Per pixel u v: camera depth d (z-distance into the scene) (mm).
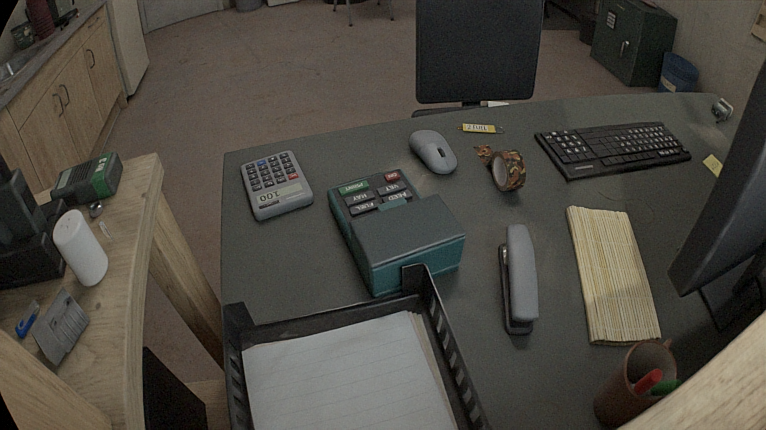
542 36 3034
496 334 511
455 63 1299
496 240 619
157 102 2454
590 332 495
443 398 446
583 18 2877
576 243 600
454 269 575
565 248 604
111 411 269
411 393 451
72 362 295
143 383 578
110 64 2130
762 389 175
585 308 525
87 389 278
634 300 521
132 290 371
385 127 826
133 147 2106
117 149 2108
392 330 509
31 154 1164
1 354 147
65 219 331
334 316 531
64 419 188
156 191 504
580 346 489
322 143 794
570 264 583
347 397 448
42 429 161
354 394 451
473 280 570
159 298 1411
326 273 584
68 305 320
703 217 357
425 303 535
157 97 2506
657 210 654
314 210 670
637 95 947
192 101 2413
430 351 493
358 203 625
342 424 425
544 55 2767
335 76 2524
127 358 316
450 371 471
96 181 439
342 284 571
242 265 594
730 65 1772
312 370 472
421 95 1372
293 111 2253
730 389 182
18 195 298
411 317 523
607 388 397
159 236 490
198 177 1889
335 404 442
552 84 2457
